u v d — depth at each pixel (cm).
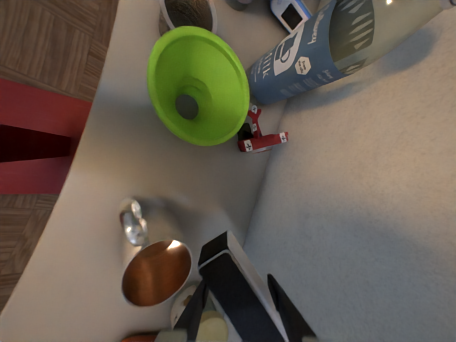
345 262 25.4
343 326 24.3
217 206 36.5
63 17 89.9
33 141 62.2
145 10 27.1
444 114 22.3
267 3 36.5
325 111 34.5
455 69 23.0
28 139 59.6
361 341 22.8
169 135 30.4
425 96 24.0
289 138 40.3
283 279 32.3
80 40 92.6
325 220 28.8
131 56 26.8
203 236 35.7
